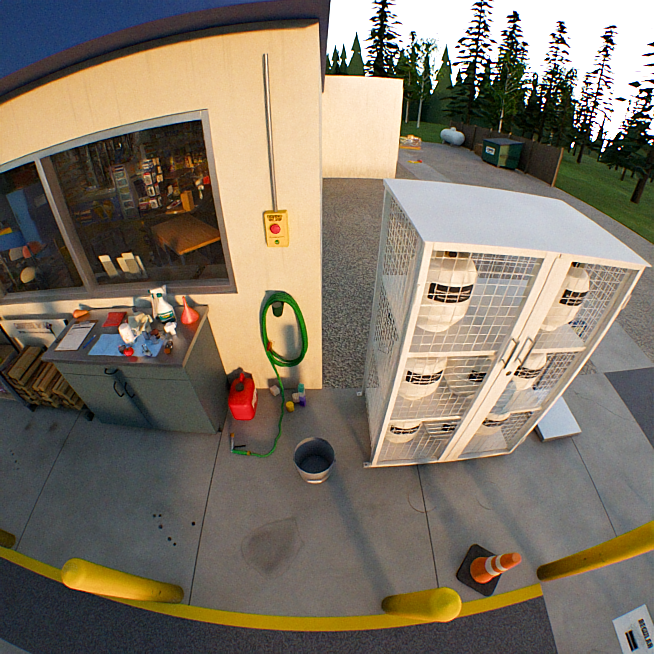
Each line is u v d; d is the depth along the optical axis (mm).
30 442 1973
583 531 1488
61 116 1114
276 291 1944
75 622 1059
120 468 1932
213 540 1615
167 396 1834
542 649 994
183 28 892
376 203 6575
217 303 1999
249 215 1604
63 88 1019
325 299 3622
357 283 3899
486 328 1403
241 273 1850
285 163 1422
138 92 1115
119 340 1701
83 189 8225
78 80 1012
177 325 1818
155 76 1076
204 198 3950
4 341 2235
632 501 1557
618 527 1440
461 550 1547
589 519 1542
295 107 1238
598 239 1031
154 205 3432
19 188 4007
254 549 1592
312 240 1714
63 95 1043
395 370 1339
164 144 10691
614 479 1730
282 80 1150
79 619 1079
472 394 1664
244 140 1334
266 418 2364
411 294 1082
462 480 1923
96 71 1003
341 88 6882
